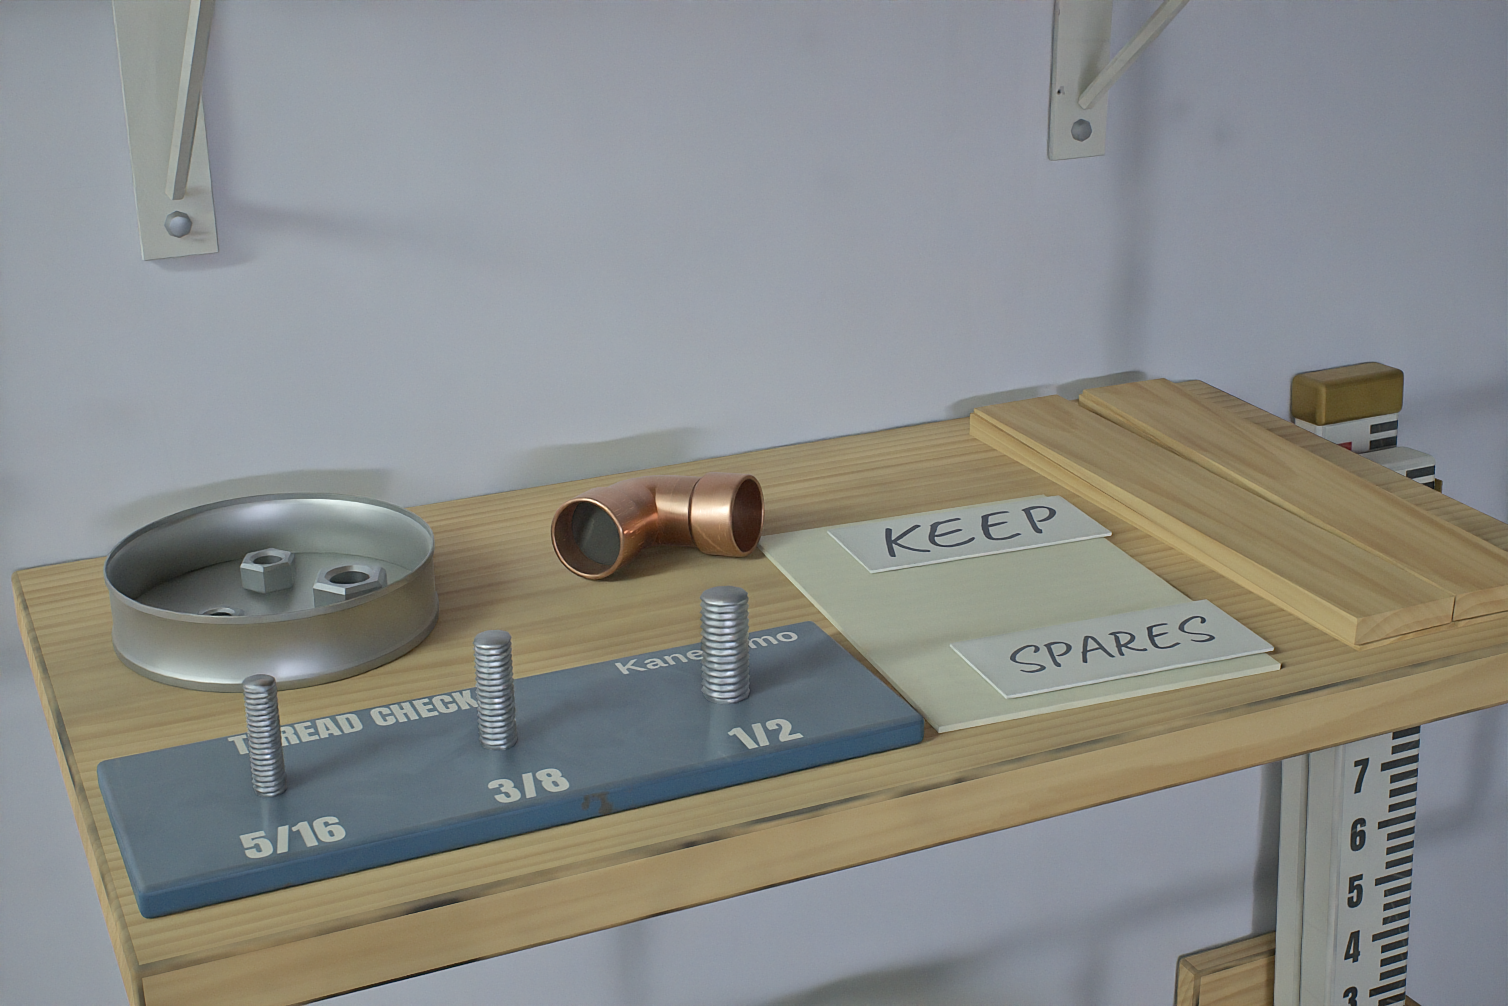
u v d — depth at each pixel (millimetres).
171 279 621
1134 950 880
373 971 453
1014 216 736
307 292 639
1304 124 776
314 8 612
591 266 675
